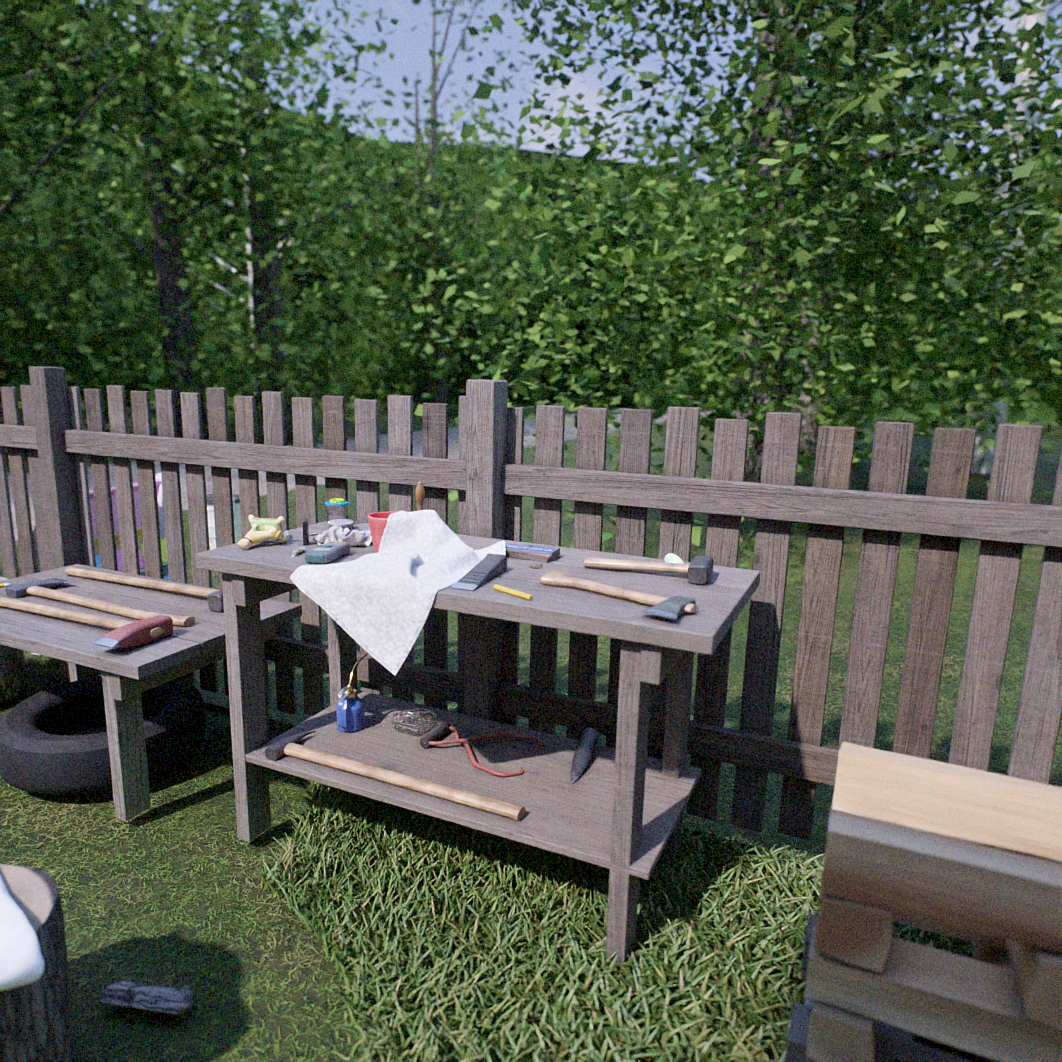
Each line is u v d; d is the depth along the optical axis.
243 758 2.086
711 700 2.145
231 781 2.505
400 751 2.118
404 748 2.135
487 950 1.738
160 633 2.212
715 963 1.685
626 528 2.159
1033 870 1.135
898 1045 1.306
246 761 2.084
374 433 2.453
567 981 1.717
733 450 1.999
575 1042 1.497
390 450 2.439
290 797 2.420
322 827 2.176
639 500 2.088
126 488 2.975
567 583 1.738
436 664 2.514
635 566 1.875
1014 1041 1.157
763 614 2.043
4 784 2.457
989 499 1.779
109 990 1.611
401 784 1.924
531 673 2.371
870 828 1.223
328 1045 1.541
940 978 1.205
